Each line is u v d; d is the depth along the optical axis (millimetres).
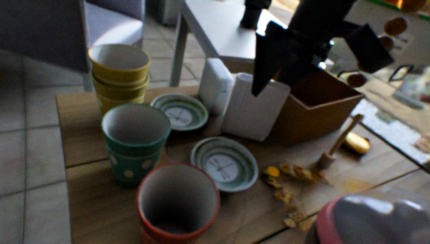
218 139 378
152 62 2317
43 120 1485
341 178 414
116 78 309
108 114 280
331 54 1902
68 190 290
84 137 352
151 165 292
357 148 470
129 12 1804
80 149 335
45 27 1297
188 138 398
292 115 417
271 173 373
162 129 304
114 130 296
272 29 285
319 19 316
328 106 425
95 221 270
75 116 378
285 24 4553
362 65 285
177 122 406
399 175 459
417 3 376
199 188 252
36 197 1148
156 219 271
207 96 456
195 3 909
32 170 1239
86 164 320
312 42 316
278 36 304
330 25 316
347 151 477
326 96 544
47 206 1128
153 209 258
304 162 422
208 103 452
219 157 368
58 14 1247
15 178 1196
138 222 279
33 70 1811
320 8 313
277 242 300
